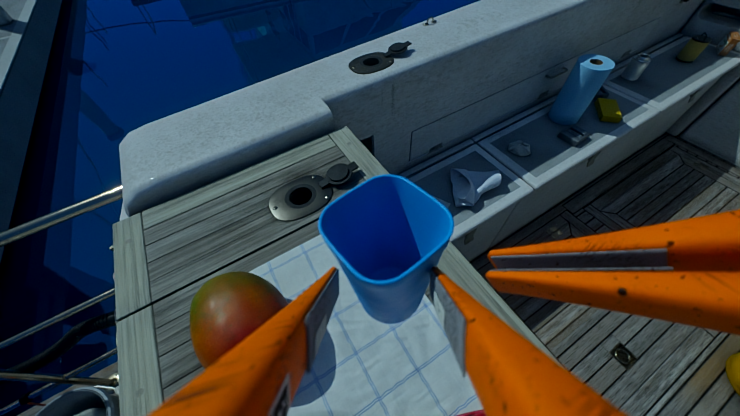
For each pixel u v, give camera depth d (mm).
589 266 124
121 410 343
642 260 111
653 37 1367
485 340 78
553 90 1204
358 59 735
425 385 340
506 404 61
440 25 836
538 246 133
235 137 578
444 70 774
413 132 890
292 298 412
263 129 589
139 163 551
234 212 514
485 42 785
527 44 888
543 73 1058
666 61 1331
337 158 582
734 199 1417
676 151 1628
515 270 133
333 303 139
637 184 1506
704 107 1535
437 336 371
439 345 365
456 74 811
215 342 294
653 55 1370
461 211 891
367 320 388
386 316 185
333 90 662
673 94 1183
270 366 68
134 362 374
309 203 511
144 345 386
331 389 343
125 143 602
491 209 891
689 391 971
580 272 115
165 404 54
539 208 1302
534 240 1343
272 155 610
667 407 949
